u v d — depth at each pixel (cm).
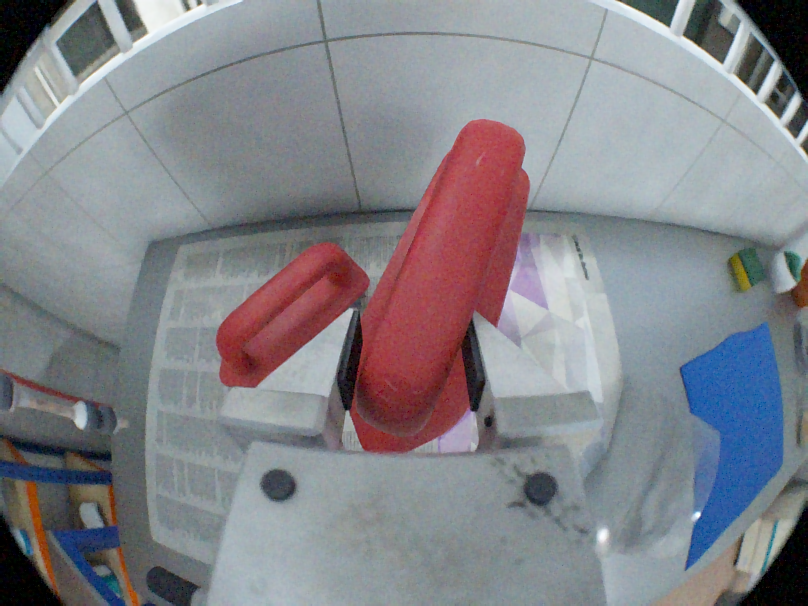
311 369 8.0
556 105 20.0
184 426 24.9
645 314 27.9
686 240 31.8
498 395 7.1
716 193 24.7
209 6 14.5
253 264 31.7
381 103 21.1
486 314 13.2
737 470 18.2
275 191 29.8
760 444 18.4
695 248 31.3
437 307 8.7
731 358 24.5
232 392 6.7
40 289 42.2
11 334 38.0
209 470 23.3
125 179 23.0
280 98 19.5
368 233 32.6
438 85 19.5
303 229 33.2
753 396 21.7
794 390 19.5
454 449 24.1
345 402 8.6
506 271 13.4
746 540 46.6
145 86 14.3
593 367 26.1
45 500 33.8
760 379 22.4
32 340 48.7
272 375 7.7
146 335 28.9
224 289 30.7
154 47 11.5
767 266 29.1
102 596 12.0
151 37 14.2
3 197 13.6
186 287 31.1
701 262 30.3
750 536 45.1
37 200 18.9
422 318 8.7
